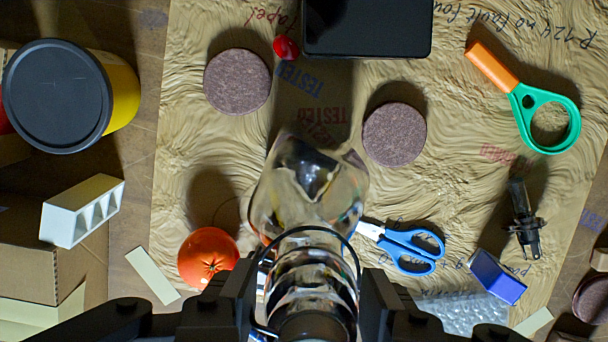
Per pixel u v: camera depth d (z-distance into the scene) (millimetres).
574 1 365
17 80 304
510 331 93
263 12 370
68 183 413
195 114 394
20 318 336
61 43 295
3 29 372
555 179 411
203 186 413
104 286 432
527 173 410
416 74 384
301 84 387
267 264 434
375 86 387
